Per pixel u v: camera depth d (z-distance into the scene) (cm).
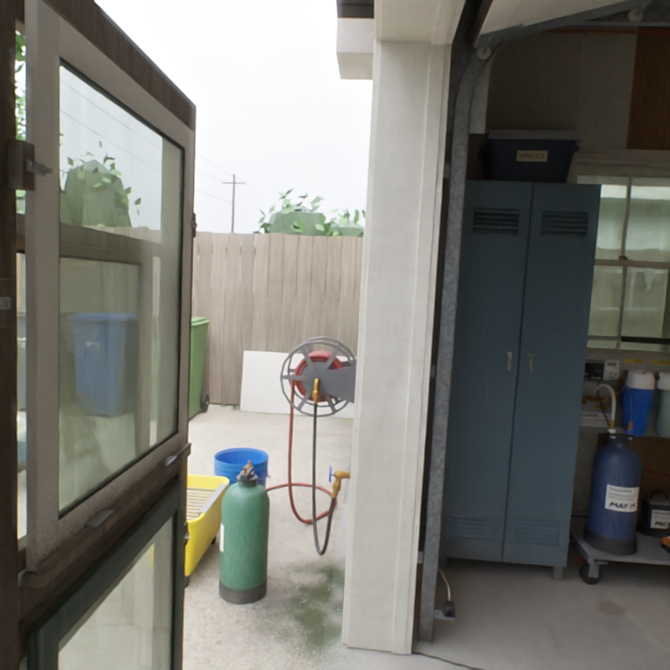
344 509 311.2
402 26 162.2
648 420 270.1
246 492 214.0
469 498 241.5
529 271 230.6
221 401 548.0
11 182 44.9
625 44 266.2
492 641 199.3
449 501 242.3
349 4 301.6
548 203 227.5
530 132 233.8
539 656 192.3
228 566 214.2
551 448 236.5
